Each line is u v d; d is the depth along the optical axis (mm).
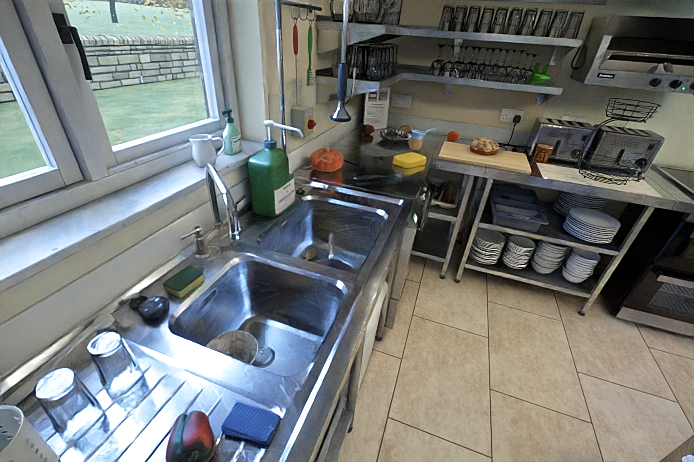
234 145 1239
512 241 2235
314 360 758
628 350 1946
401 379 1696
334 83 1669
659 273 1859
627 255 2139
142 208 867
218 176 858
